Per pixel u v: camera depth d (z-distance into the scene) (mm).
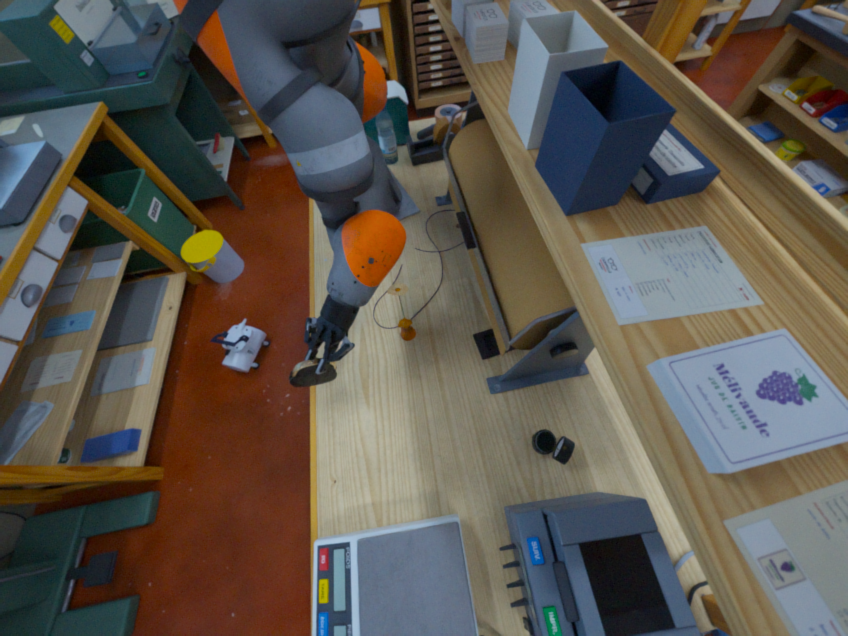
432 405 762
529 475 680
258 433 1623
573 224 363
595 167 311
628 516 485
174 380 1788
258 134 2667
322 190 506
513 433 722
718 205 364
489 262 680
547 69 343
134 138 1861
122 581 1361
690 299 308
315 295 934
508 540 628
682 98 412
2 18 1325
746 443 230
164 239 1895
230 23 366
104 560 1269
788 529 220
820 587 205
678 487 236
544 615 471
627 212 367
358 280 610
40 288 1175
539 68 356
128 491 1529
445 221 1044
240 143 2573
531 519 532
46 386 1320
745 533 220
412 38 2308
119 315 1836
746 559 214
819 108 1644
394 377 801
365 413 762
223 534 1422
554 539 504
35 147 1289
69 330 1431
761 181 342
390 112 1126
